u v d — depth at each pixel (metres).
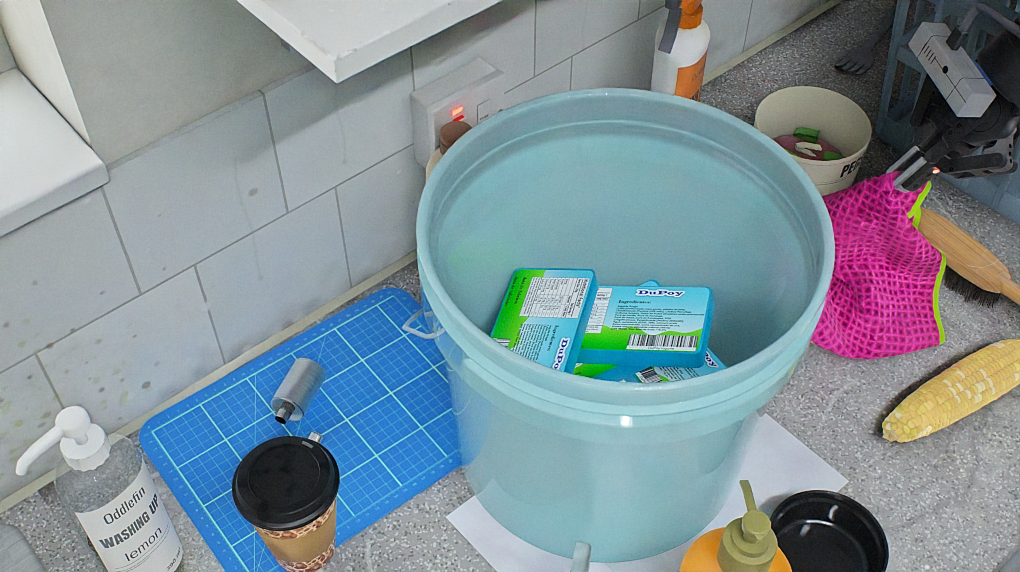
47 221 0.865
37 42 0.831
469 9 0.694
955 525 0.999
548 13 1.126
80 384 0.990
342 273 1.148
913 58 1.222
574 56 1.197
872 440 1.058
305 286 1.120
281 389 1.053
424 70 1.053
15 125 0.876
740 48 1.422
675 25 1.090
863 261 1.119
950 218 1.249
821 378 1.105
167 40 0.853
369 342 1.129
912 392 1.094
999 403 1.086
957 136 0.981
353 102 1.015
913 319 1.126
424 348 1.124
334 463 0.910
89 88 0.831
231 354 1.105
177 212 0.950
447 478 1.031
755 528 0.737
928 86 1.019
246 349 1.115
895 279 1.126
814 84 1.400
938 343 1.125
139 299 0.979
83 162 0.848
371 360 1.115
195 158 0.929
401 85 1.044
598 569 0.971
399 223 1.163
